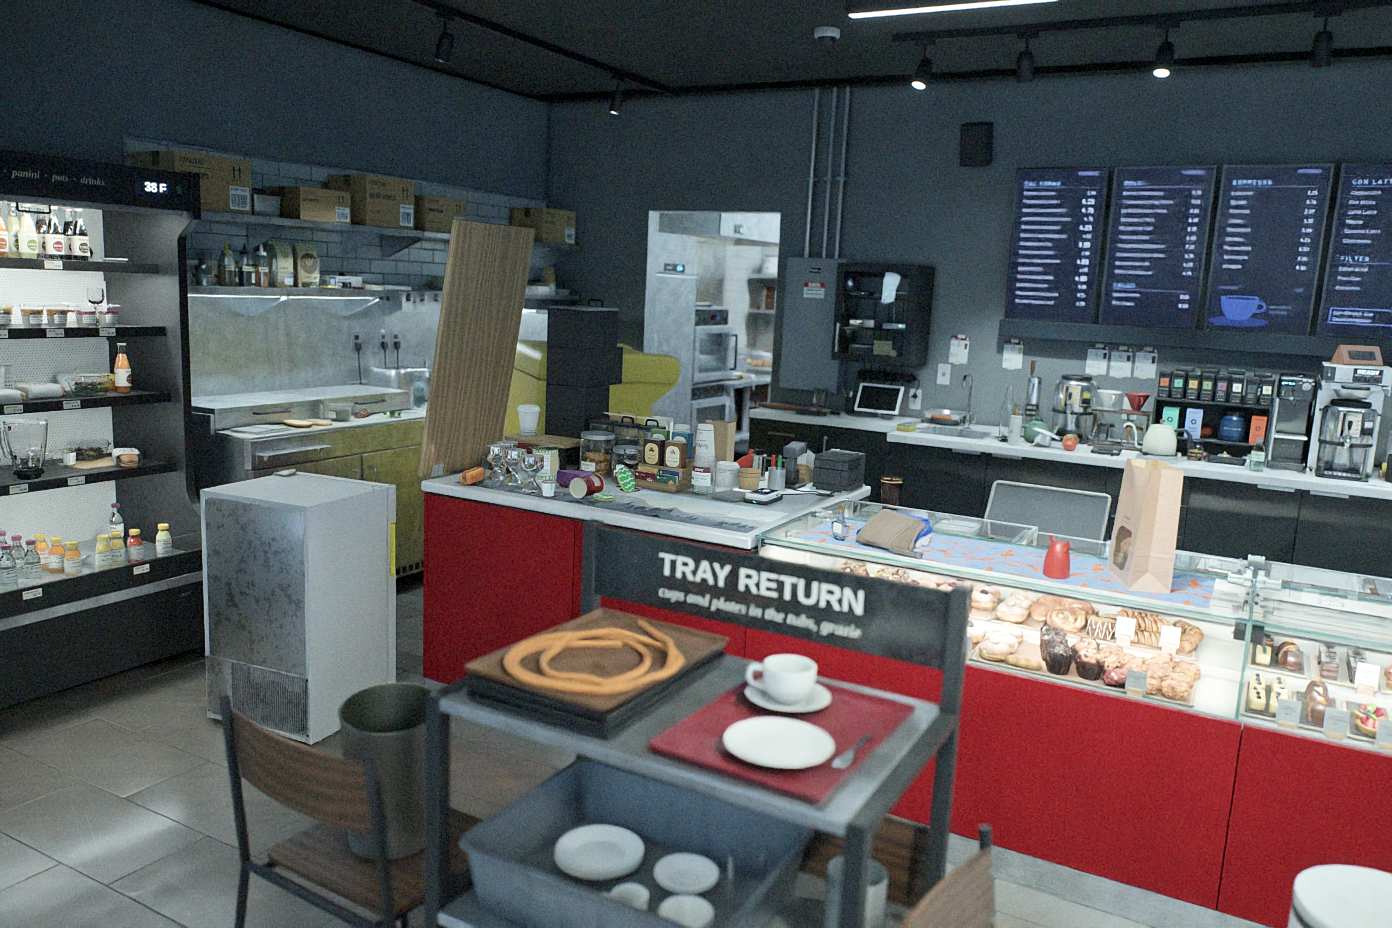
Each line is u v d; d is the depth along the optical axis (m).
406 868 2.110
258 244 5.123
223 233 5.038
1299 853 2.608
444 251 6.373
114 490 4.596
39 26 4.204
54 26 4.254
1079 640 3.035
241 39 4.996
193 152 4.851
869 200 6.075
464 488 3.796
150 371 4.375
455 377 3.898
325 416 5.077
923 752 1.626
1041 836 2.921
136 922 2.625
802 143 6.230
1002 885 2.968
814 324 6.221
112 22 4.455
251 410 4.704
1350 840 2.549
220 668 3.719
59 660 3.830
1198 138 5.219
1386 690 2.852
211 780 3.355
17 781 3.296
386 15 4.844
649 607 3.469
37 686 3.771
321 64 5.415
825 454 4.076
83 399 4.005
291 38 5.238
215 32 4.874
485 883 1.794
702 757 1.564
